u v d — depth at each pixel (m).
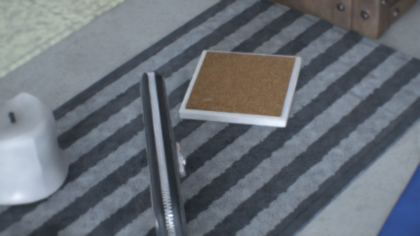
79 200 0.765
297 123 0.821
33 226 0.745
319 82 0.866
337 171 0.768
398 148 0.790
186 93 0.856
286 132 0.813
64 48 0.953
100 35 0.966
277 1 0.976
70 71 0.920
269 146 0.800
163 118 0.693
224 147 0.804
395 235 0.708
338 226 0.724
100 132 0.834
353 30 0.936
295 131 0.813
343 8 0.915
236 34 0.939
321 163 0.777
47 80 0.911
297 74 0.869
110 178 0.784
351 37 0.920
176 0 1.009
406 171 0.767
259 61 0.882
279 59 0.882
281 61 0.879
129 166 0.794
